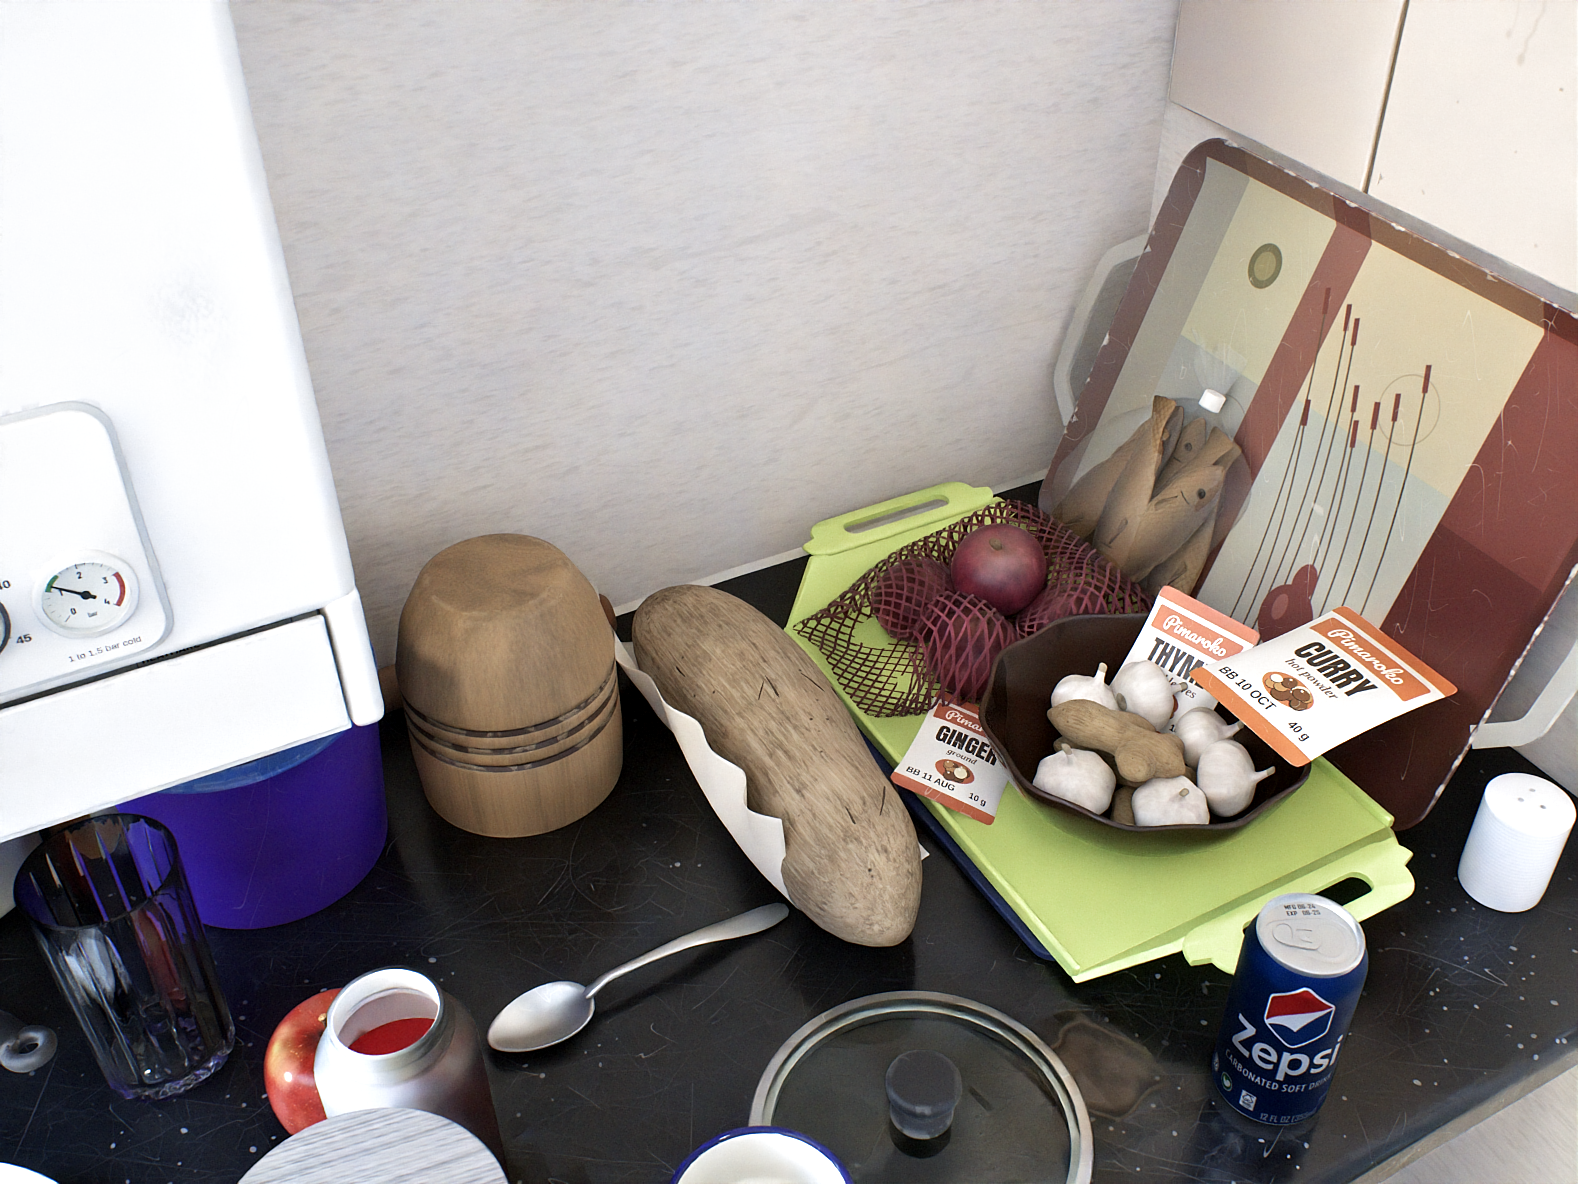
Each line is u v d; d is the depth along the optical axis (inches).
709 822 38.44
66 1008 33.96
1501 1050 32.84
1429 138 36.75
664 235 39.43
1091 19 42.21
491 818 37.57
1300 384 40.95
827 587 44.33
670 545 45.03
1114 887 36.12
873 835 33.87
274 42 32.41
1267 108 41.17
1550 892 36.38
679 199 39.08
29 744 25.15
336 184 34.66
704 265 40.48
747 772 36.36
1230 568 42.80
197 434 23.71
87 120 20.59
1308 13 38.93
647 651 39.84
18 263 21.13
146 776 26.57
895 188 42.09
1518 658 34.97
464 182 36.10
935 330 45.51
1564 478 34.81
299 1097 29.69
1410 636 38.04
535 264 38.12
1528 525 35.51
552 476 41.74
